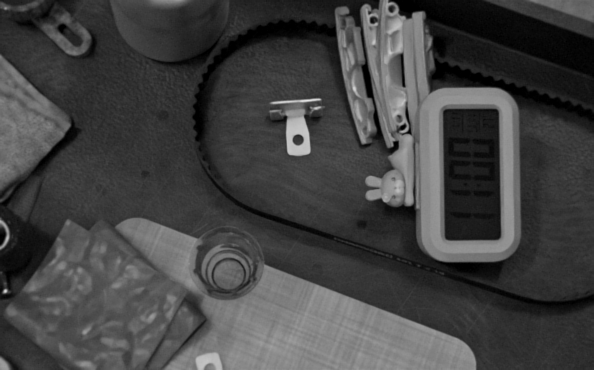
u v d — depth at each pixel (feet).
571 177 3.337
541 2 6.220
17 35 3.398
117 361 3.121
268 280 3.230
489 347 3.214
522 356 3.210
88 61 3.384
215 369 3.168
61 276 3.198
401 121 3.289
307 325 3.203
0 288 3.218
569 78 3.410
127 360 3.125
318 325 3.204
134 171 3.308
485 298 3.246
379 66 3.288
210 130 3.343
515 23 3.287
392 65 3.292
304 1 3.446
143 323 3.147
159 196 3.293
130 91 3.365
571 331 3.230
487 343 3.216
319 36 3.421
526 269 3.269
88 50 3.374
